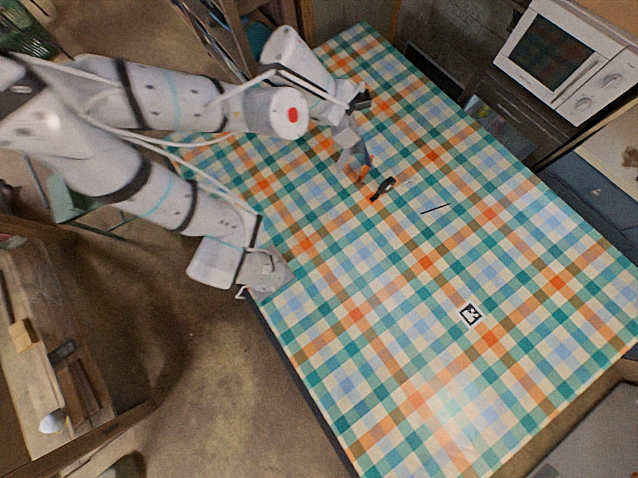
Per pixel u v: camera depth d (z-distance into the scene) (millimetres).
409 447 792
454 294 910
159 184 415
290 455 1452
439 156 1064
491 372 836
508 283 909
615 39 754
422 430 803
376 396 836
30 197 2028
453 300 904
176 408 1552
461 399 820
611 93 826
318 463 1434
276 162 1101
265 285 878
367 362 865
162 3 2573
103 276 1811
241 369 1592
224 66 2134
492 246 949
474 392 823
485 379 831
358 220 1007
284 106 465
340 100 534
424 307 903
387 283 933
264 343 1626
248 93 514
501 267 926
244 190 1072
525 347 850
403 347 871
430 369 848
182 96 422
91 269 1831
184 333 1671
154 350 1653
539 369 830
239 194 1069
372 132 1115
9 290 1633
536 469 1331
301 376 865
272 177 1082
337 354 877
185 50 2375
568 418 1426
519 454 1393
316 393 848
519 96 1032
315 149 1108
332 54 1251
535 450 1394
